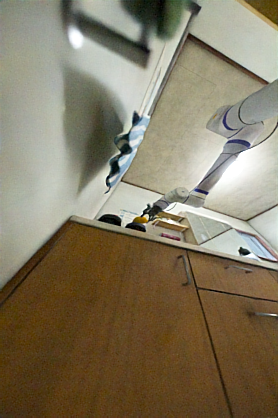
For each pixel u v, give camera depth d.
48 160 0.198
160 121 1.395
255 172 1.750
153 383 0.214
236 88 1.164
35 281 0.271
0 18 0.085
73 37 0.131
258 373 0.273
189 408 0.206
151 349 0.247
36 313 0.234
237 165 1.624
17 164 0.150
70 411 0.171
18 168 0.154
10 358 0.188
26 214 0.211
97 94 0.236
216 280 0.443
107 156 0.526
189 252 0.514
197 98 1.234
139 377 0.214
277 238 1.938
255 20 0.706
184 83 1.165
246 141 0.666
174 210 1.818
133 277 0.351
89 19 0.123
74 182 0.335
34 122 0.144
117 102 0.345
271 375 0.278
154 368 0.228
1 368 0.179
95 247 0.387
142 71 0.416
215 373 0.250
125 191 1.778
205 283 0.417
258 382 0.261
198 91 1.197
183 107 1.292
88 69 0.183
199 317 0.325
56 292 0.268
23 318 0.224
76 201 0.429
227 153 0.713
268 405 0.239
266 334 0.348
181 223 1.544
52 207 0.287
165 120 1.385
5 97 0.108
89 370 0.203
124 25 0.212
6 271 0.238
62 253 0.338
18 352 0.194
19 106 0.122
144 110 0.831
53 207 0.291
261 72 1.037
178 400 0.209
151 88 0.688
